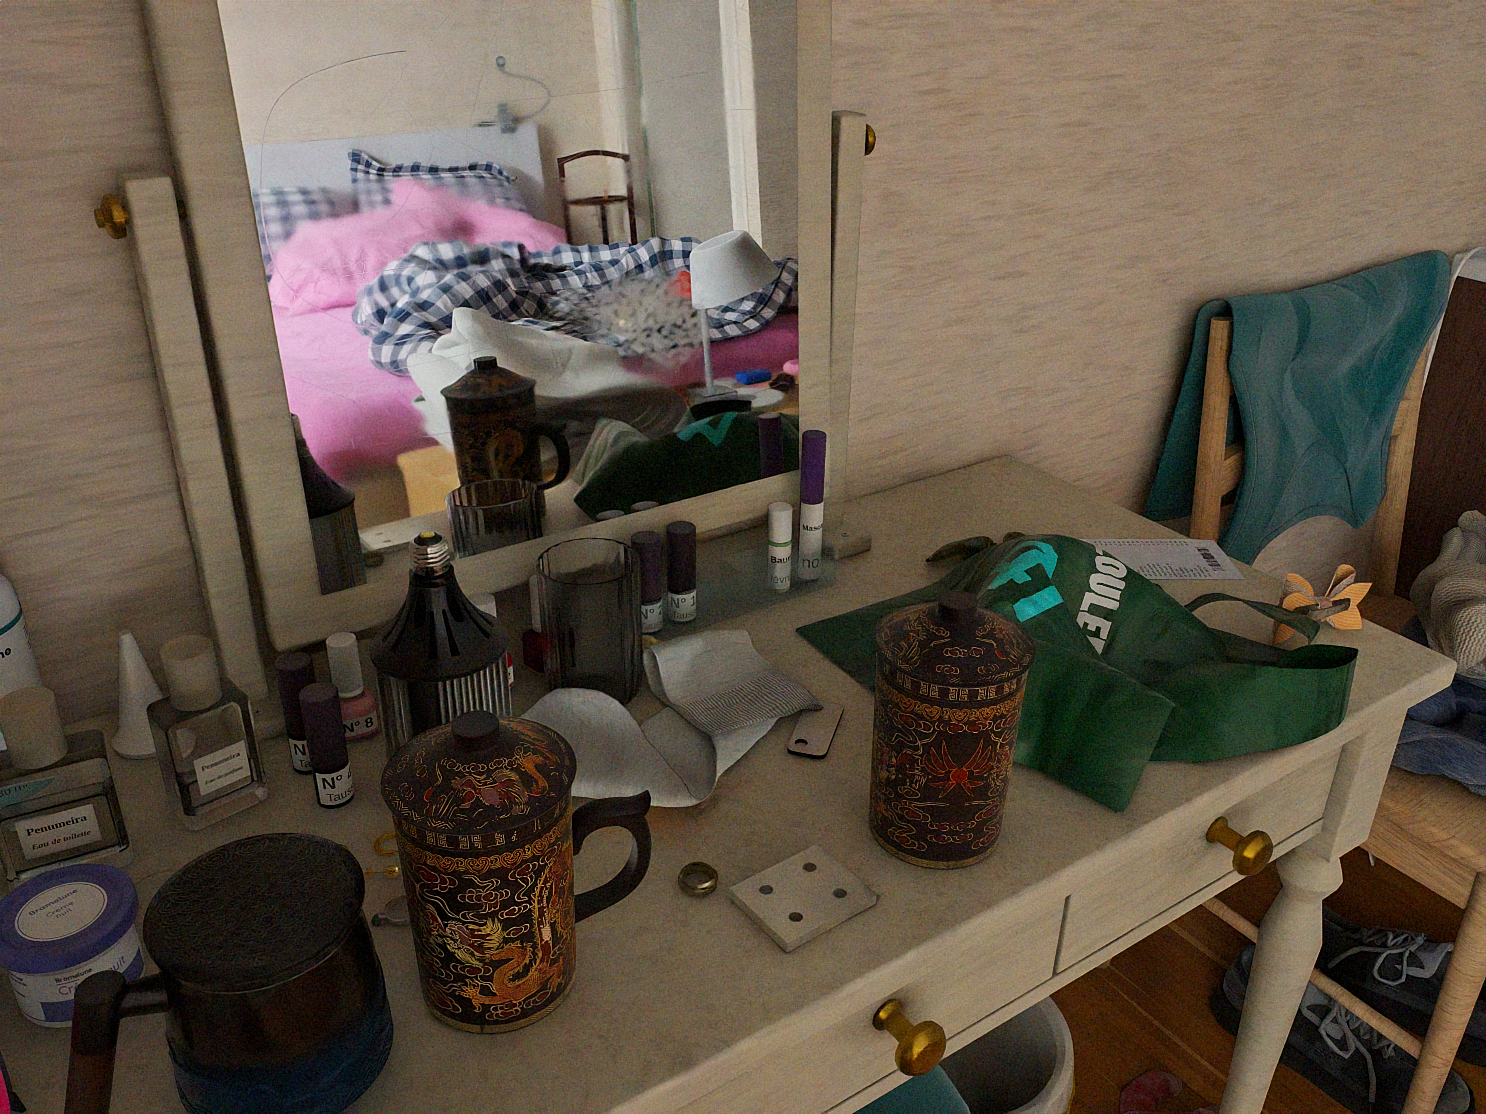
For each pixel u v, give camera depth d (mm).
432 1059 574
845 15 937
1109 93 1125
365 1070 541
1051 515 1099
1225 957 1651
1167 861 823
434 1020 594
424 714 702
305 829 714
